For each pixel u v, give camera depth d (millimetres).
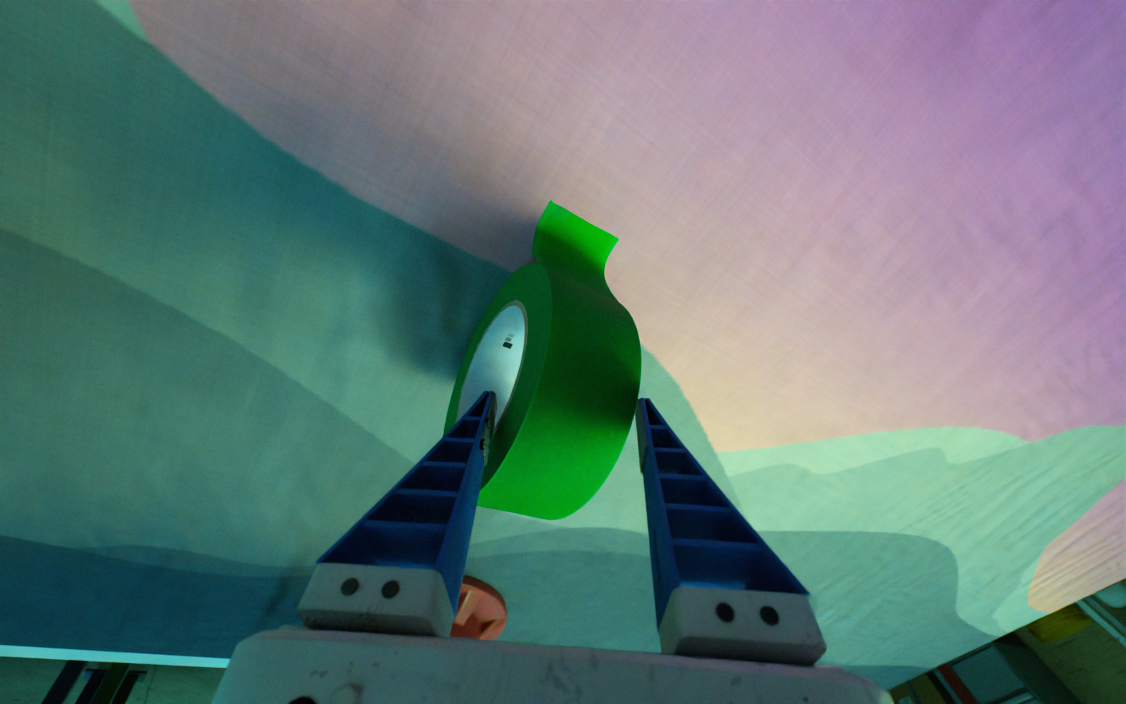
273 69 191
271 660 101
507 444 178
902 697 3242
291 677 98
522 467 180
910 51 227
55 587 364
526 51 201
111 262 226
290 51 188
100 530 335
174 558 366
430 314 272
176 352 260
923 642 841
